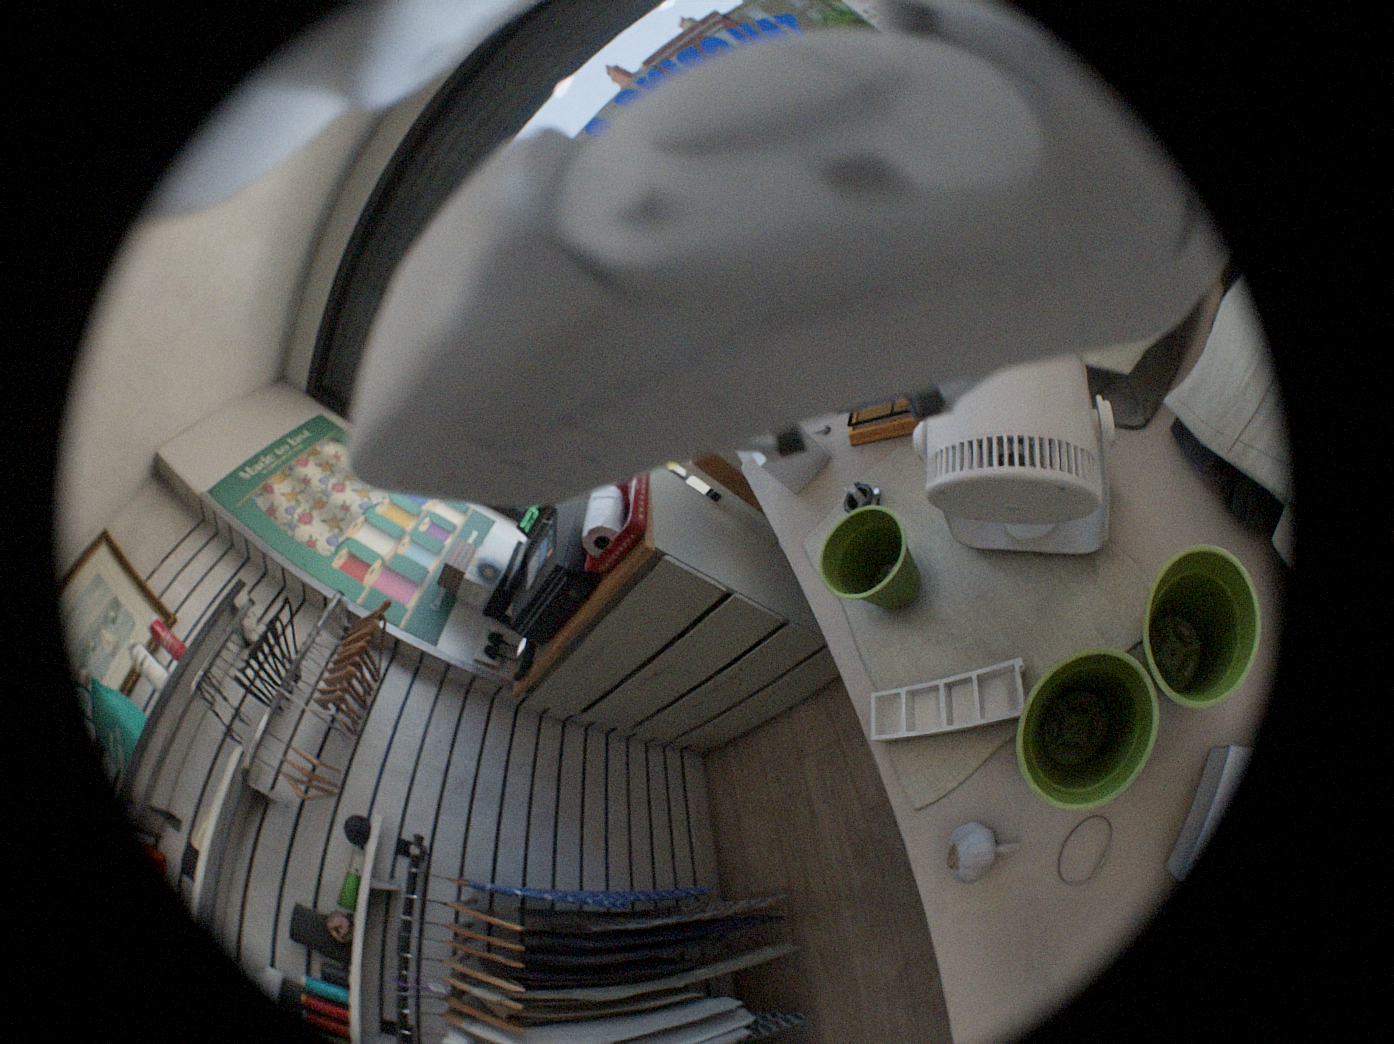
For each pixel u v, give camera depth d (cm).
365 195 73.8
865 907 61.0
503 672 114.2
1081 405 15.1
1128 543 17.7
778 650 102.3
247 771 29.7
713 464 105.7
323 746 61.2
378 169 68.4
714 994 57.5
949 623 34.1
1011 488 19.7
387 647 97.7
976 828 17.6
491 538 155.2
